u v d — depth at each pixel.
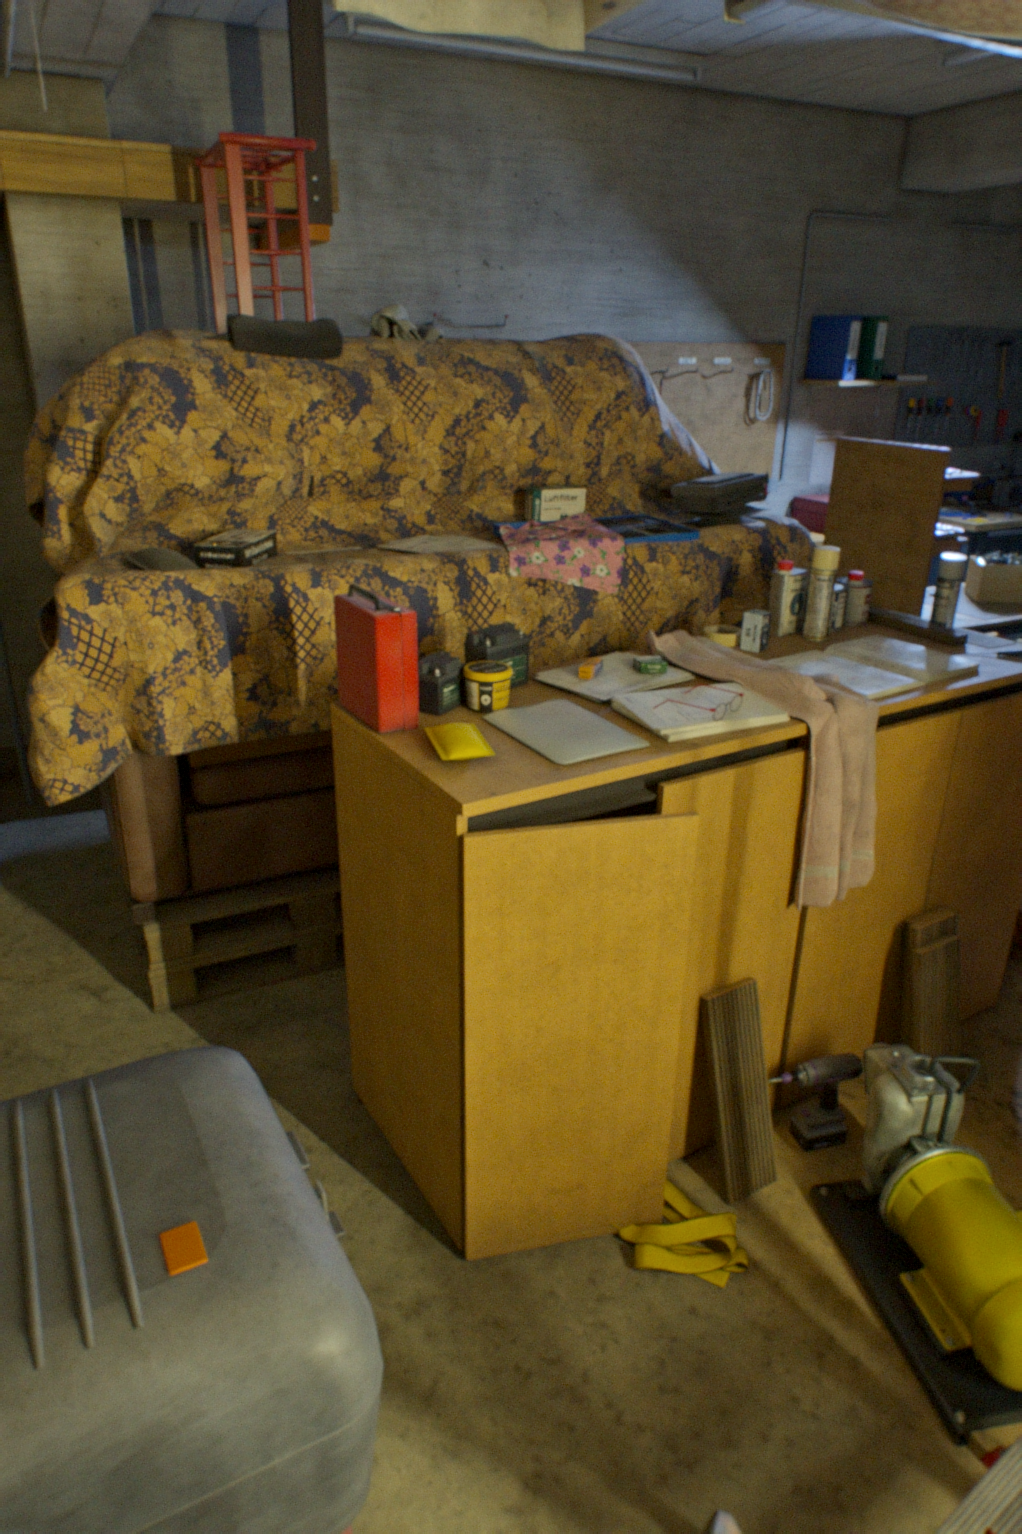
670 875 1.828
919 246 5.494
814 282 5.284
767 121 4.857
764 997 2.305
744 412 5.360
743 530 2.881
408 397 2.784
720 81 4.536
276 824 2.820
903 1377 1.863
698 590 2.849
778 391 5.407
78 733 2.248
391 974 2.140
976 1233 1.854
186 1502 0.739
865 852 2.229
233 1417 0.747
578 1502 1.656
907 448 3.470
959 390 5.959
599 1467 1.708
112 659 2.248
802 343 5.384
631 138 4.598
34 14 2.630
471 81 4.220
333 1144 2.392
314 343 2.692
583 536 2.871
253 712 2.415
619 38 3.919
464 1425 1.773
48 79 3.200
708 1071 2.201
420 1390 1.831
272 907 3.121
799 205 5.089
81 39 2.842
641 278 4.856
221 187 3.353
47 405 2.634
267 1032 2.779
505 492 3.041
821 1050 2.505
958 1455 1.732
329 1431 0.786
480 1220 2.040
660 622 2.853
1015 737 2.484
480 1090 1.914
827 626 2.626
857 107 4.995
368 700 1.989
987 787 2.494
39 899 3.431
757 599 2.910
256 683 2.389
